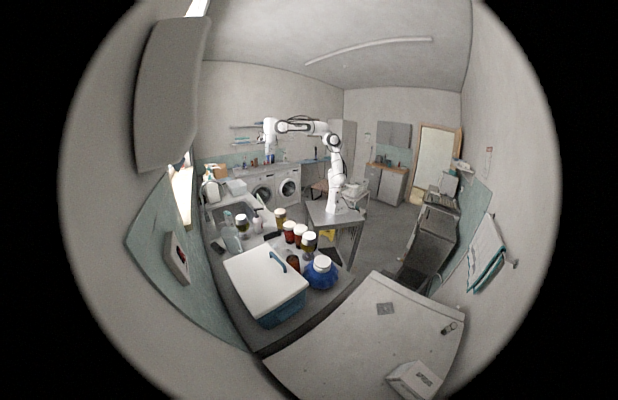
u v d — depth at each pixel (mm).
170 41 74
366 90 3593
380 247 2038
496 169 462
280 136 3235
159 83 101
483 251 326
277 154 3320
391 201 3311
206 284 366
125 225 73
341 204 1321
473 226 705
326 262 613
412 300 413
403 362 159
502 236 255
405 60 1560
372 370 169
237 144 2424
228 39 1193
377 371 159
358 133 4225
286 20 1013
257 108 2656
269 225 1098
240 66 2065
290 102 3109
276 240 943
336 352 261
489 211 491
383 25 890
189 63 121
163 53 79
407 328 289
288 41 1536
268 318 352
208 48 1244
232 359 134
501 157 385
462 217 1089
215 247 782
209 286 393
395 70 2060
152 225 147
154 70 83
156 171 229
